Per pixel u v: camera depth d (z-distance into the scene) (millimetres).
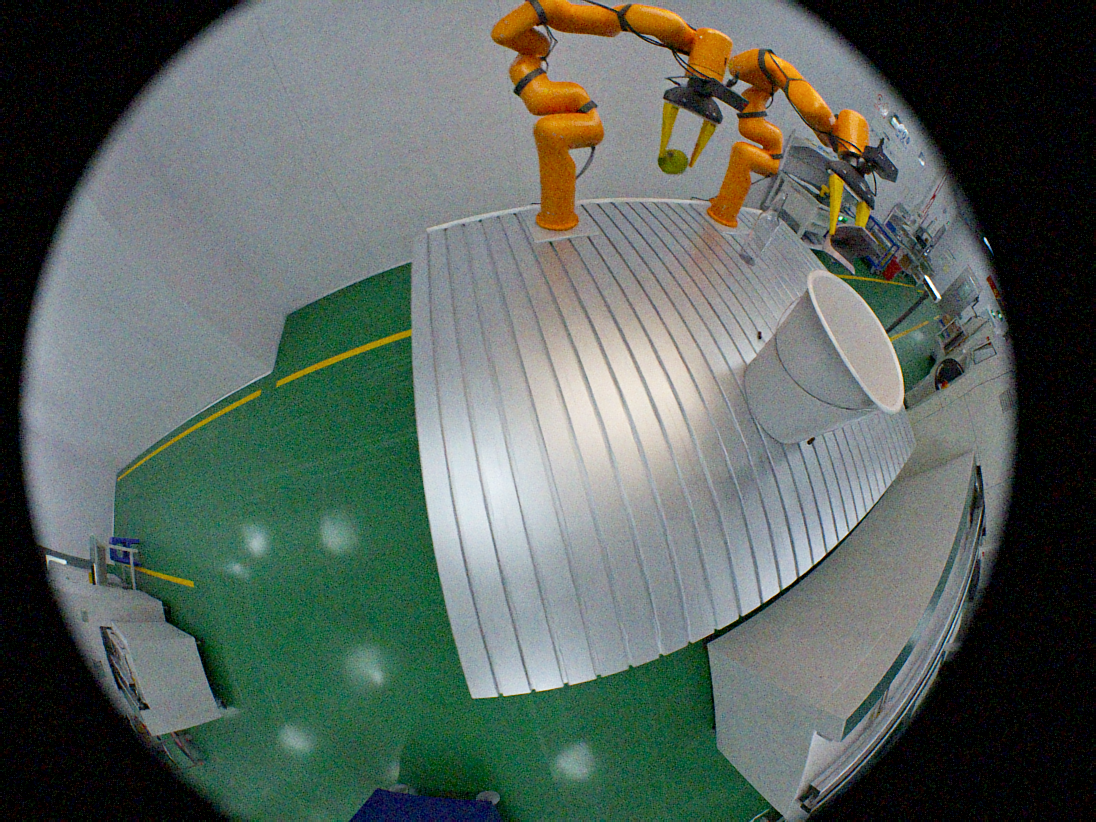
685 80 775
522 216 724
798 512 382
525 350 554
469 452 488
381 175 1231
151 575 1027
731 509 408
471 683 339
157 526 1241
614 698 846
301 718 761
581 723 805
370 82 671
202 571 1111
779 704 319
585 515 434
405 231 1664
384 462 1344
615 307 580
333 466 1356
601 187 1635
